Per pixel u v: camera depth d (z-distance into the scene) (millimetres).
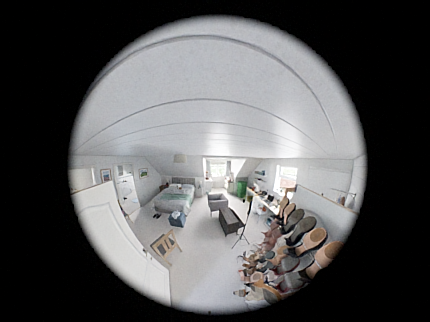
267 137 405
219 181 5480
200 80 86
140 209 1776
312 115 86
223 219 1770
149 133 312
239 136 469
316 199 165
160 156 2621
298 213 214
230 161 5557
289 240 161
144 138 373
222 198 2766
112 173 883
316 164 806
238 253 926
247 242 1206
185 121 265
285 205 353
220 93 127
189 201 2614
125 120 124
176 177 4036
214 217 2381
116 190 954
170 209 2048
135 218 1253
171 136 440
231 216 1773
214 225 1961
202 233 1584
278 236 282
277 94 90
